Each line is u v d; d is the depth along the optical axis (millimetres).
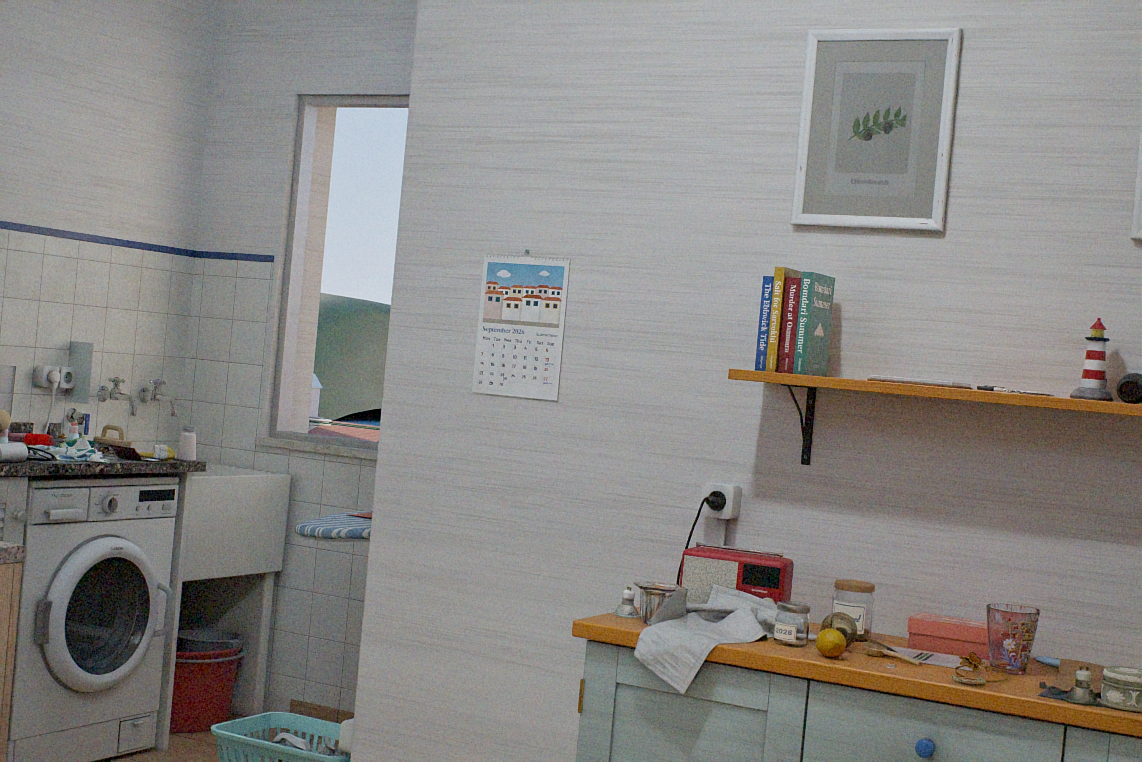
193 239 5859
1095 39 2953
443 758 3541
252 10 5790
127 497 4825
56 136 5246
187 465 4977
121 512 4808
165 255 5732
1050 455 2966
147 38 5569
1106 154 2938
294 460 5632
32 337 5223
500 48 3534
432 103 3611
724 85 3288
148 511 4909
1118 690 2498
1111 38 2940
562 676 3413
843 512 3143
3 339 5118
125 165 5529
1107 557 2913
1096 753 2506
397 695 3601
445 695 3544
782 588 2995
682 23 3336
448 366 3568
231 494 5312
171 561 5056
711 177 3295
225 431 5776
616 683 2892
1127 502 2901
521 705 3456
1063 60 2978
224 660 5343
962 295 3050
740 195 3264
